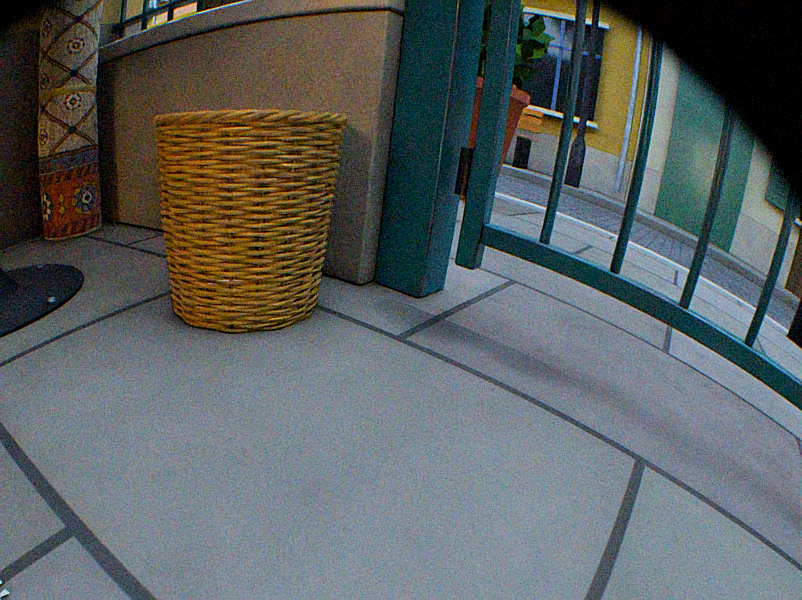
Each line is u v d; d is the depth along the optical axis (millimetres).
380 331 564
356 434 411
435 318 612
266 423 413
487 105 455
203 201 427
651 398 528
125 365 473
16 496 327
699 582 309
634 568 319
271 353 504
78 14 529
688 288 427
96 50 634
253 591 290
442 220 598
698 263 402
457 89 460
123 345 506
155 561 299
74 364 473
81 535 308
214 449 383
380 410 440
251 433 402
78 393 432
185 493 346
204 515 332
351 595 293
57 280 649
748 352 401
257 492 352
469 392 478
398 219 607
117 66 697
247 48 533
